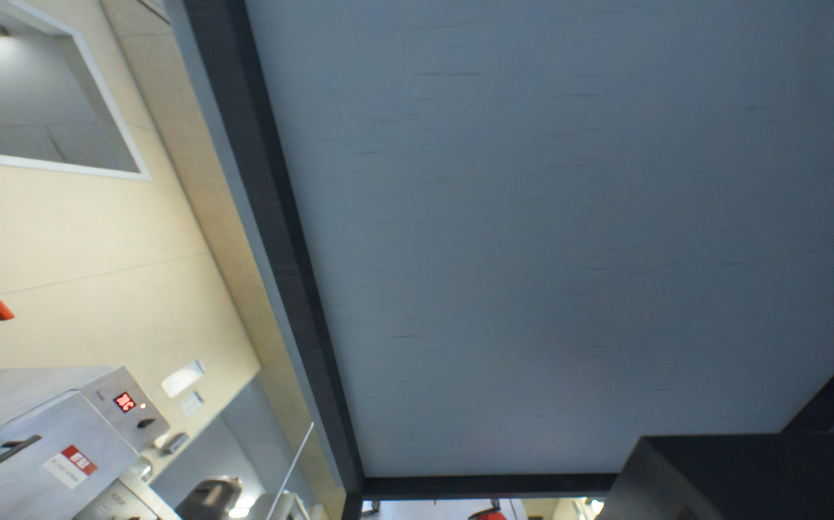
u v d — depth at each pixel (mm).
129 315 1430
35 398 690
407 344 504
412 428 621
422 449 660
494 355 517
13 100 1577
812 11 288
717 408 590
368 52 304
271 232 354
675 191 375
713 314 473
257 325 2346
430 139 344
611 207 385
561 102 326
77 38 1272
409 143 347
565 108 329
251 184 326
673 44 301
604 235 405
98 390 768
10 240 1027
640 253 418
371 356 517
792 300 459
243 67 274
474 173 364
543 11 288
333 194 376
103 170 1345
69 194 1211
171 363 1651
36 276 1091
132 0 1378
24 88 1550
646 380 549
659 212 389
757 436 261
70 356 1180
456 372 538
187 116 1616
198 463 3341
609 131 340
